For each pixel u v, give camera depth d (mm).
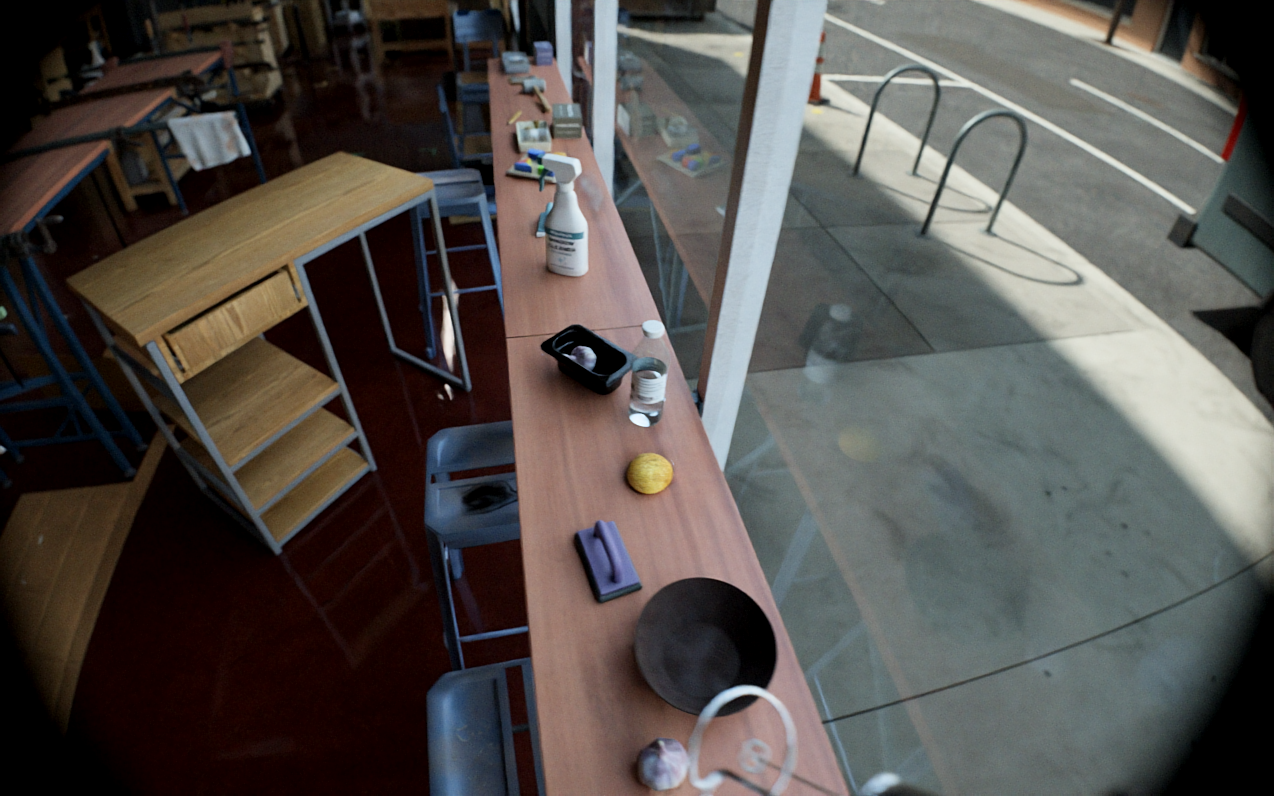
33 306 1766
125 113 2345
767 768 651
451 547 1273
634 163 4664
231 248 1623
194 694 1600
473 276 3343
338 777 1482
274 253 1606
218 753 1487
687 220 3967
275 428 1796
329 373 2688
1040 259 3844
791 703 708
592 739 670
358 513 2132
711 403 1152
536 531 881
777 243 3783
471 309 3105
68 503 2044
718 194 4297
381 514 2135
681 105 5846
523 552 854
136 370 1588
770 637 728
